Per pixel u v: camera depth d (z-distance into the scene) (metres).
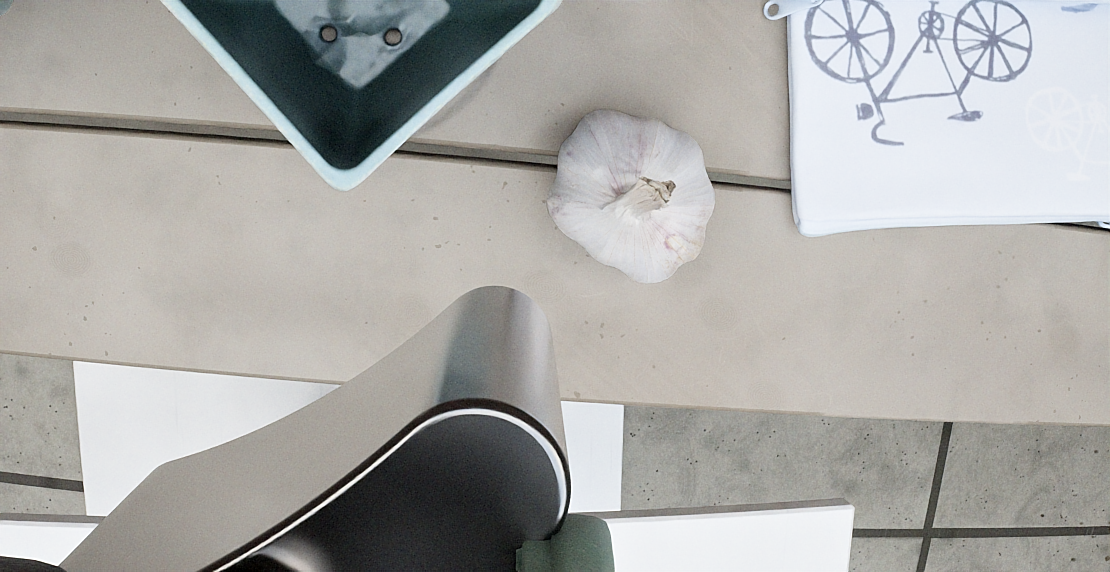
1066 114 0.456
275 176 0.426
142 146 0.417
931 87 0.449
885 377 0.473
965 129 0.451
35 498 1.171
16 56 0.404
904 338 0.472
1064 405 0.489
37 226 0.415
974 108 0.452
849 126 0.445
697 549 0.477
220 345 0.432
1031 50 0.453
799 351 0.466
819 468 1.292
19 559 0.059
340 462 0.151
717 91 0.445
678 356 0.459
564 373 0.453
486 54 0.342
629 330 0.454
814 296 0.463
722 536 0.478
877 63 0.444
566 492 0.140
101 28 0.408
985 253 0.472
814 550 0.485
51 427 1.162
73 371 1.157
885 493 1.310
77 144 0.413
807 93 0.441
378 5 0.416
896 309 0.469
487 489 0.139
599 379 0.456
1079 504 1.356
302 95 0.388
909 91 0.447
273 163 0.425
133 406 1.158
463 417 0.138
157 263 0.424
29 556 0.437
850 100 0.444
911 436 1.303
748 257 0.457
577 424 1.228
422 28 0.421
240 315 0.432
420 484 0.139
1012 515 1.343
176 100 0.416
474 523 0.140
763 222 0.455
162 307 0.427
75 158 0.414
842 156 0.446
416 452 0.138
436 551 0.140
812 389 0.469
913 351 0.473
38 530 0.436
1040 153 0.455
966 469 1.322
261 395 1.175
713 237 0.453
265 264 0.430
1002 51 0.453
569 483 0.140
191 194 0.422
